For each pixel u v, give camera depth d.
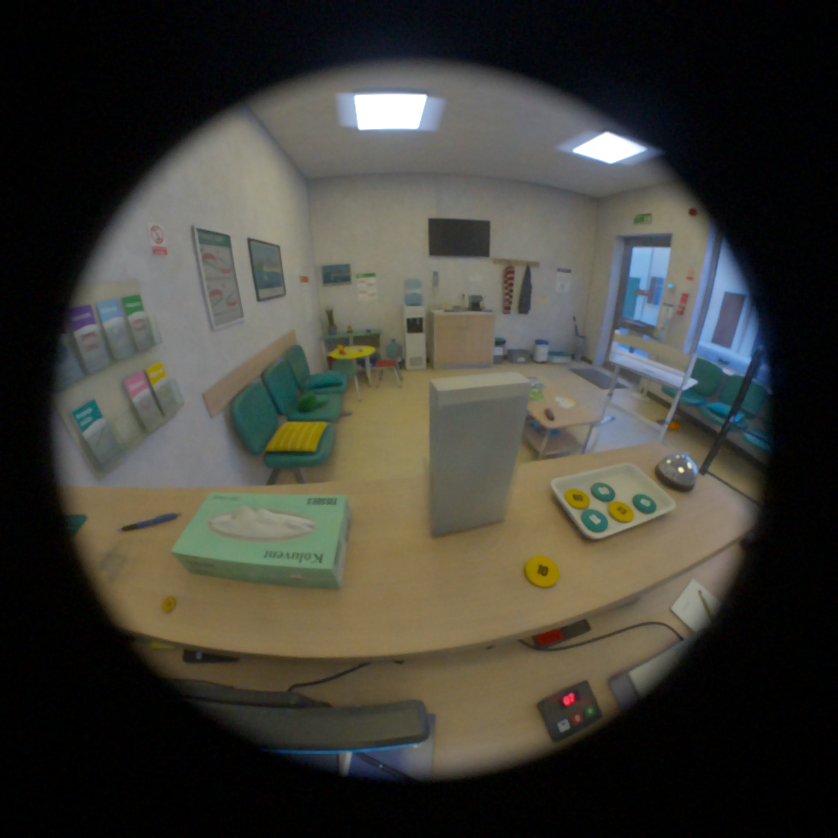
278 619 0.247
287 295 2.563
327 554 0.277
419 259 3.775
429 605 0.268
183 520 0.362
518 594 0.271
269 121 1.518
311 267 3.494
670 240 2.537
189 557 0.262
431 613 0.260
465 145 2.287
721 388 2.118
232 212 1.389
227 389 1.453
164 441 0.930
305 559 0.270
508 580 0.288
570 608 0.245
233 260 1.463
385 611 0.263
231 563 0.263
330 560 0.270
